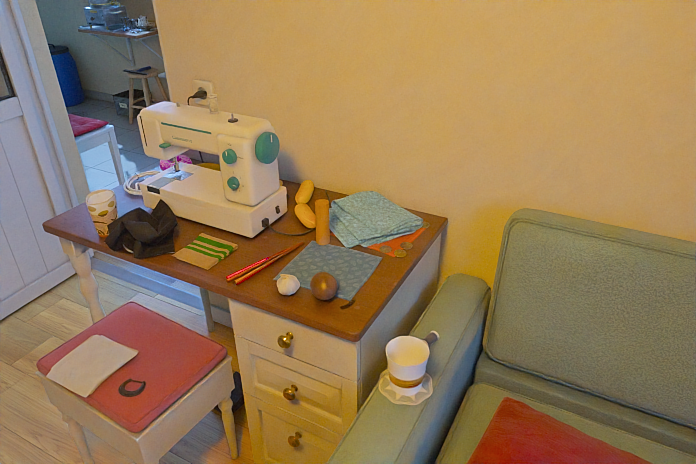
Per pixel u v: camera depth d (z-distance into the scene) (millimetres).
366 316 1137
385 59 1394
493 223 1462
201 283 1261
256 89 1638
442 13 1273
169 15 1668
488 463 1045
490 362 1459
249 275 1253
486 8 1221
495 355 1423
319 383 1269
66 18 4810
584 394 1359
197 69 1714
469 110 1349
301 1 1433
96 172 3648
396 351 1154
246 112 1698
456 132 1393
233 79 1663
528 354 1358
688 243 1167
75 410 1439
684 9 1050
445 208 1512
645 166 1214
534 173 1344
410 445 1054
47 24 4969
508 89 1280
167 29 1698
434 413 1148
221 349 1488
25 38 2171
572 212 1343
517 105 1287
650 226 1268
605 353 1262
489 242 1495
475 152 1393
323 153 1628
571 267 1243
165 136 1430
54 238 2470
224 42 1615
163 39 1725
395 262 1311
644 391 1243
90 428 1437
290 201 1596
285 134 1664
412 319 1465
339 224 1456
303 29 1468
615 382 1272
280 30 1504
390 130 1482
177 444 1764
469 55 1287
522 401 1330
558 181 1324
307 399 1315
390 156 1520
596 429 1253
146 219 1447
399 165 1520
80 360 1431
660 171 1203
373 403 1118
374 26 1368
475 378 1462
